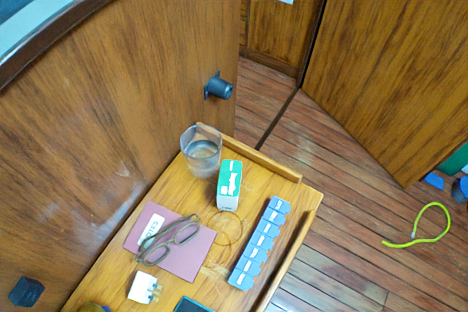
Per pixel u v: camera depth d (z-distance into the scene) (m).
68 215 0.386
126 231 0.538
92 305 0.367
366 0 0.949
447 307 1.071
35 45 0.204
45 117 0.273
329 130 1.520
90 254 0.492
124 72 0.350
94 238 0.481
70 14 0.218
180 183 0.584
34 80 0.238
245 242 0.529
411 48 0.911
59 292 0.449
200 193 0.574
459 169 1.301
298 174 0.558
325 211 1.310
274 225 0.517
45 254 0.373
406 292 1.122
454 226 1.253
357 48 1.136
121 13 0.289
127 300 0.480
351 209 1.312
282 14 1.370
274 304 1.130
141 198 0.575
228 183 0.501
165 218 0.540
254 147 1.470
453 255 1.184
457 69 0.790
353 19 1.059
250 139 1.493
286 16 1.367
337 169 1.411
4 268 0.305
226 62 0.606
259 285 0.492
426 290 1.118
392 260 1.193
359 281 1.159
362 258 1.205
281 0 1.302
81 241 0.447
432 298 1.098
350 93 1.332
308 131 1.516
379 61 1.077
